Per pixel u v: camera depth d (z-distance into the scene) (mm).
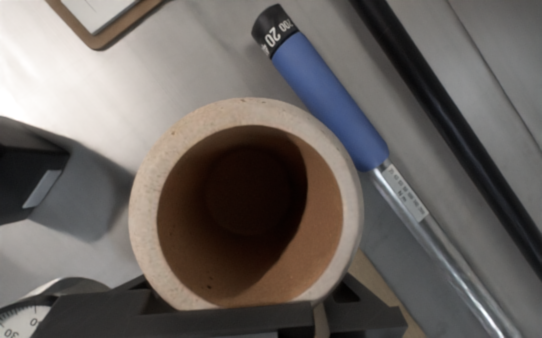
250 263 126
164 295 81
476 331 221
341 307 100
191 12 182
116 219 177
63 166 171
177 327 72
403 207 184
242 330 71
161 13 179
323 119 175
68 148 172
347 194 88
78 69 172
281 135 95
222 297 88
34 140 152
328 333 95
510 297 226
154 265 79
